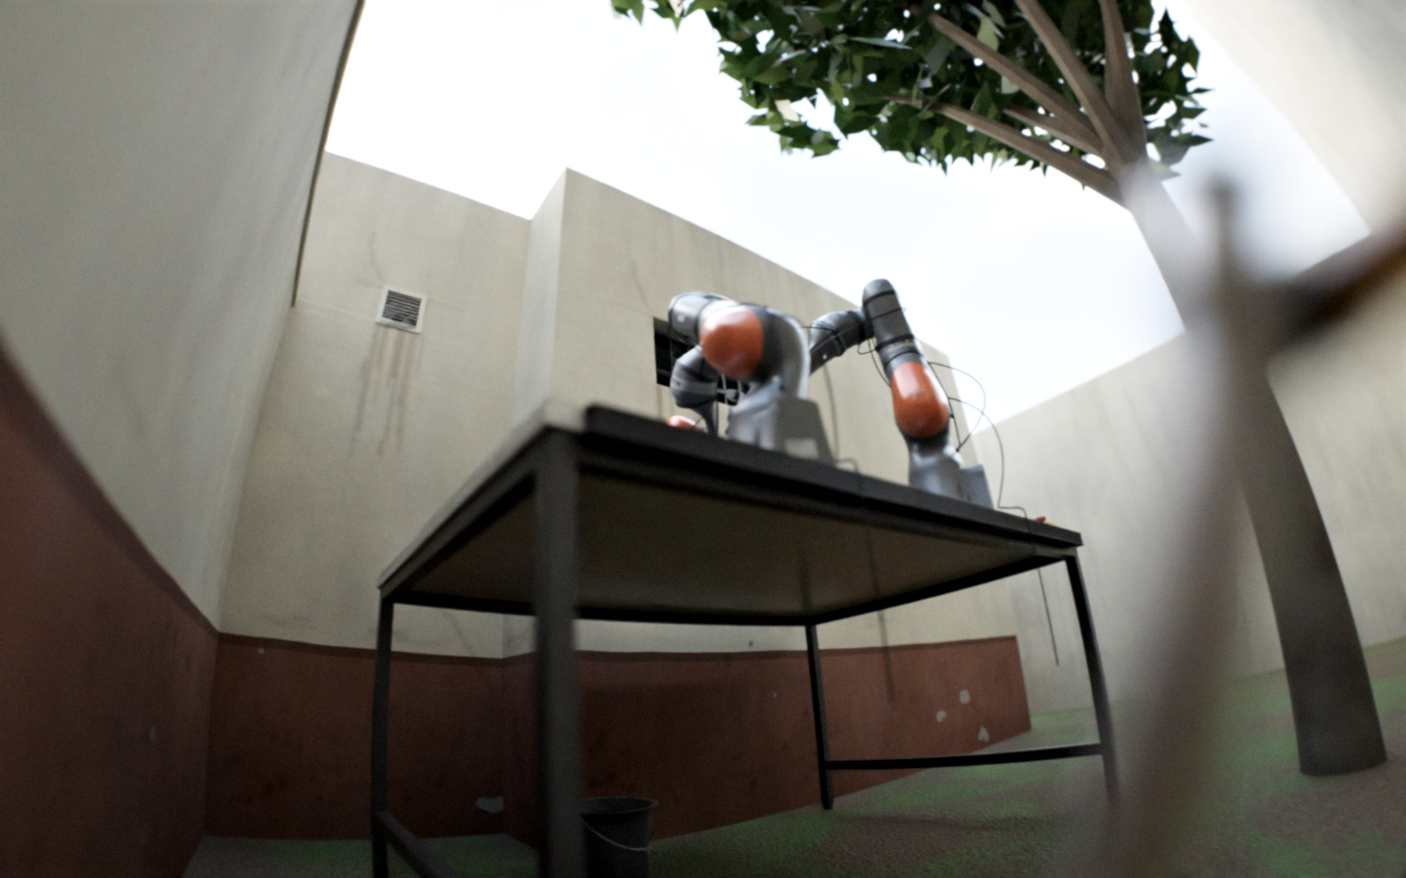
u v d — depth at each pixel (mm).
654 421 828
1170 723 87
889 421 4077
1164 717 88
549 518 720
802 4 2762
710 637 2524
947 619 3628
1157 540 99
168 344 717
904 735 2993
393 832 1165
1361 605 2851
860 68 2902
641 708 2207
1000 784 2198
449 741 2167
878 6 2859
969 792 2173
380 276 2766
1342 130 2657
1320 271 83
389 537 2354
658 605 2085
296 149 1313
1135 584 4430
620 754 2079
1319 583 1166
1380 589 2758
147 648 819
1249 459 84
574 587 704
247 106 743
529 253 3324
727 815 2216
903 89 3657
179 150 535
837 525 1279
